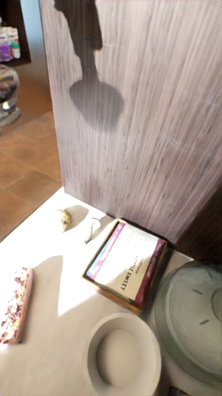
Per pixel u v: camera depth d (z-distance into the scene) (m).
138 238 0.441
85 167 0.434
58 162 1.847
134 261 0.404
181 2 0.196
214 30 0.198
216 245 0.403
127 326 0.334
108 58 0.263
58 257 0.435
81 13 0.243
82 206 0.533
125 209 0.467
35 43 1.852
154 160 0.336
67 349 0.336
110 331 0.340
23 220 1.407
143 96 0.274
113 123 0.326
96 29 0.247
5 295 0.375
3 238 1.302
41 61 1.995
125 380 0.303
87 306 0.381
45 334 0.345
